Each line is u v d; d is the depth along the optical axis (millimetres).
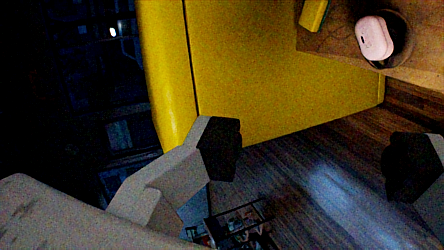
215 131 71
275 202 2712
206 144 67
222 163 69
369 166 1350
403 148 55
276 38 792
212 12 683
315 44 544
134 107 4284
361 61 429
